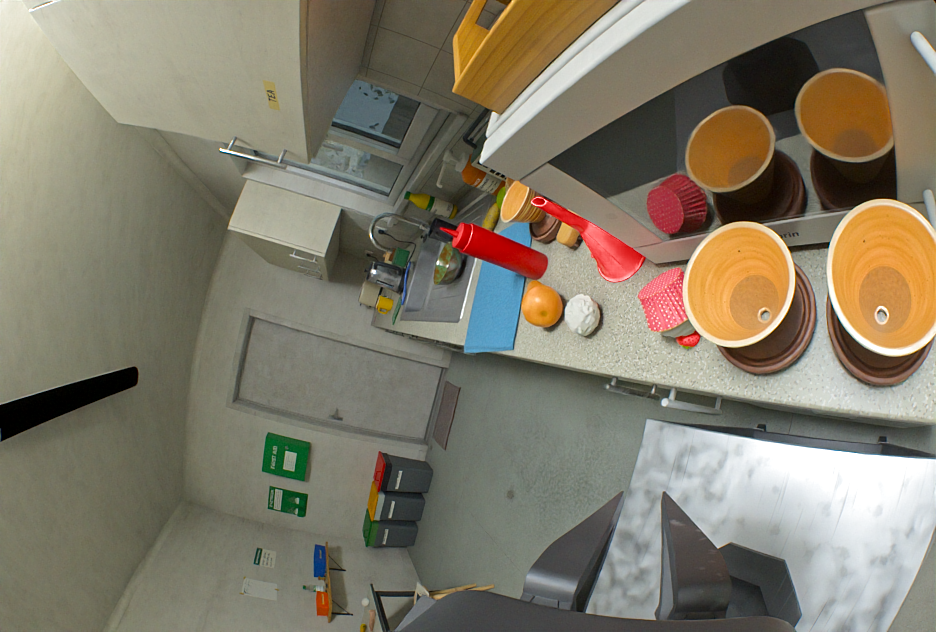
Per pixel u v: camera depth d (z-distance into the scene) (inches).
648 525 14.46
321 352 119.47
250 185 59.37
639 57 4.22
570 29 5.20
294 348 115.33
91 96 16.77
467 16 8.26
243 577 67.06
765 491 9.23
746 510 9.72
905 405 2.64
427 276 68.15
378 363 128.23
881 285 3.67
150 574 43.94
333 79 18.89
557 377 70.67
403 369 132.19
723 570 2.44
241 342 101.42
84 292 30.79
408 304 66.79
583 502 52.00
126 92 11.52
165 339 68.74
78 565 17.71
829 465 6.66
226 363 99.36
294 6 8.22
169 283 65.27
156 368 65.02
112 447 41.91
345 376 123.07
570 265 20.62
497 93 8.04
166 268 61.71
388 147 46.47
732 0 2.06
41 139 10.84
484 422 94.19
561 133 7.38
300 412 115.78
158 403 67.54
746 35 2.51
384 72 25.28
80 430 30.27
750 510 9.52
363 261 119.71
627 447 47.96
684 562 2.95
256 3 7.61
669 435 15.62
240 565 71.79
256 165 58.62
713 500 11.61
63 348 26.00
